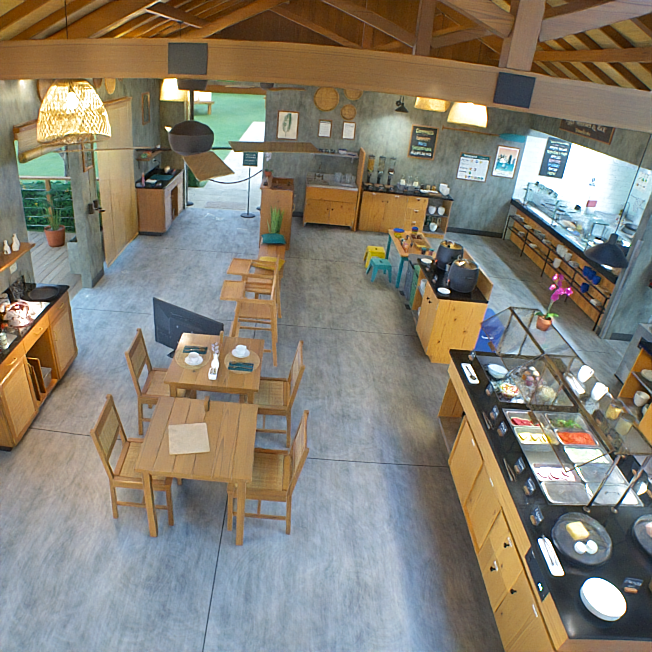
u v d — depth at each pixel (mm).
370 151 9376
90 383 4941
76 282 6955
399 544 3477
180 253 8085
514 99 2033
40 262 7525
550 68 6771
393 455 4301
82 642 2699
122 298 6595
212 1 6186
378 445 4406
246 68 2069
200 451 3178
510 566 2769
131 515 3576
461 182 9528
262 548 3407
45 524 3421
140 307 6402
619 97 1982
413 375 5407
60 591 2975
